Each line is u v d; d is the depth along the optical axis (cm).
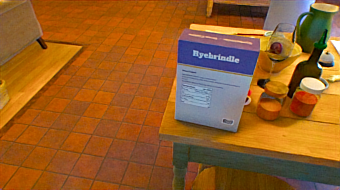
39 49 256.2
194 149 76.7
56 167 145.5
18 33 210.0
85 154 153.3
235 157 75.5
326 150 66.1
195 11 354.1
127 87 208.5
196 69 60.6
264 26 299.9
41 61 237.8
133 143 160.9
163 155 153.9
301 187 139.1
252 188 88.4
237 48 54.0
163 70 230.6
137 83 213.4
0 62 195.6
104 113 182.7
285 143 67.7
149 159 151.3
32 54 247.8
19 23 209.7
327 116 76.6
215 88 62.5
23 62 235.6
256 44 55.6
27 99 193.2
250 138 68.8
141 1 382.9
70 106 188.0
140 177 141.5
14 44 207.3
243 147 66.9
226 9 363.1
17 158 149.9
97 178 140.4
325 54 99.4
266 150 66.0
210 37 57.9
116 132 168.2
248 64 55.8
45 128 169.6
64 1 373.8
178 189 93.3
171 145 160.3
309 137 69.6
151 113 183.9
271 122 74.0
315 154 65.0
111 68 231.2
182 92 66.6
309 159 65.2
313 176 74.6
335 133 71.0
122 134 166.9
